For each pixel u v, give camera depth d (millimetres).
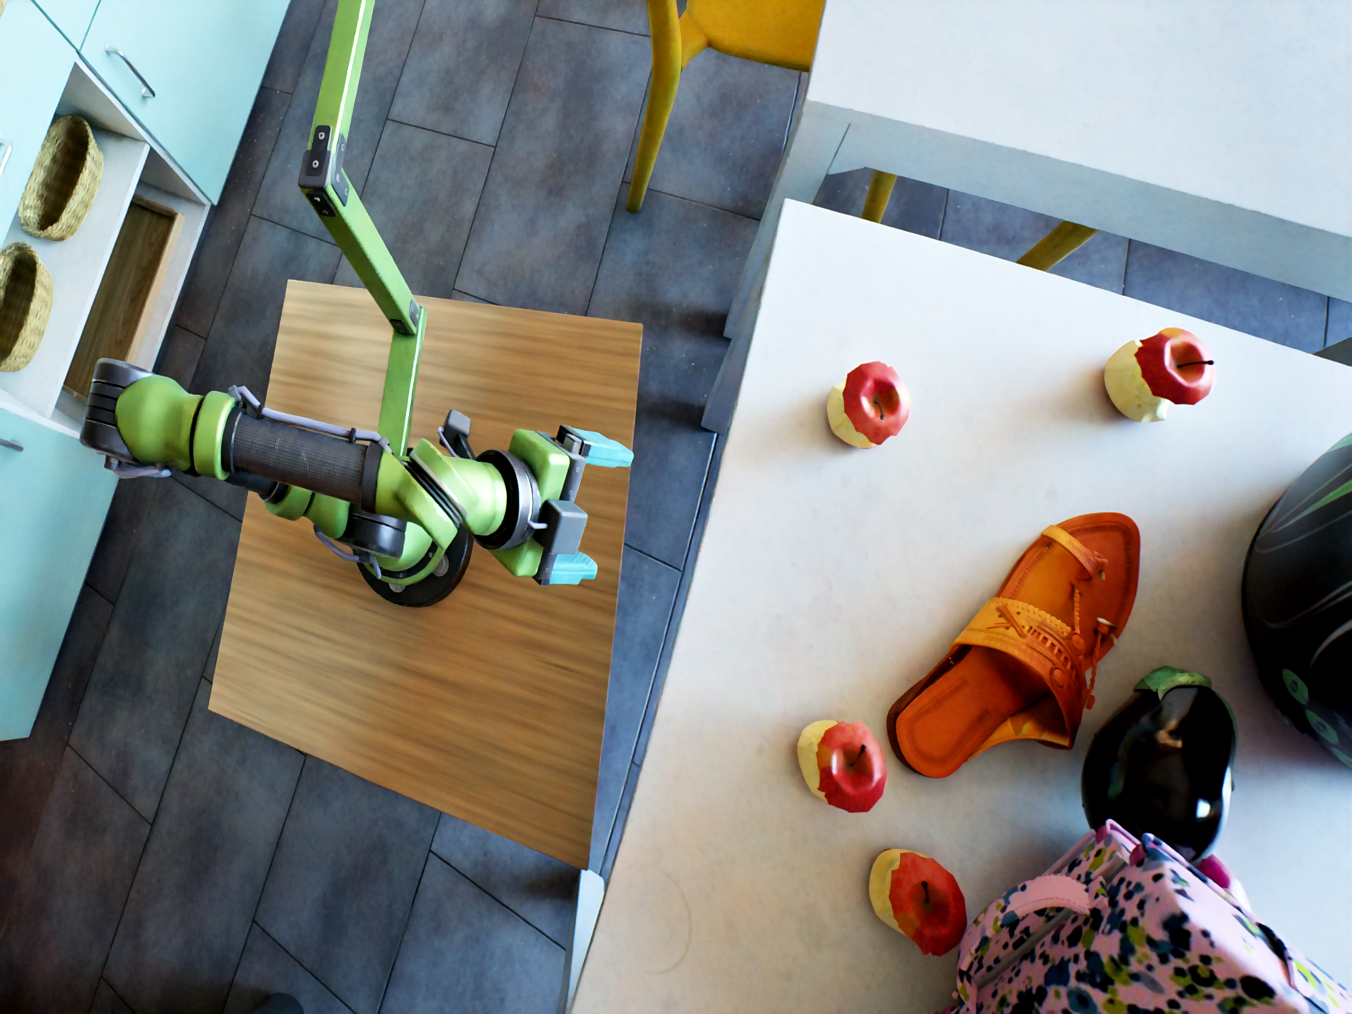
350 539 795
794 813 637
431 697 956
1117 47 666
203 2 1702
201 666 1718
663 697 707
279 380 1172
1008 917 475
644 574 1384
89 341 1967
